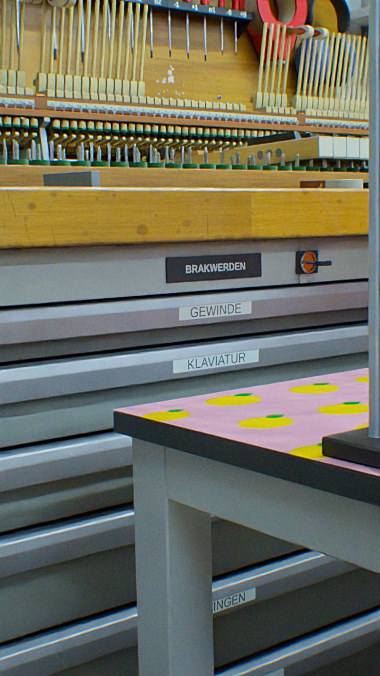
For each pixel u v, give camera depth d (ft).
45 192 2.601
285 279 3.278
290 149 3.890
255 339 3.230
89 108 4.374
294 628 3.551
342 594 3.700
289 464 1.944
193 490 2.259
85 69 4.422
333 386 2.710
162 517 2.368
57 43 5.327
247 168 3.648
